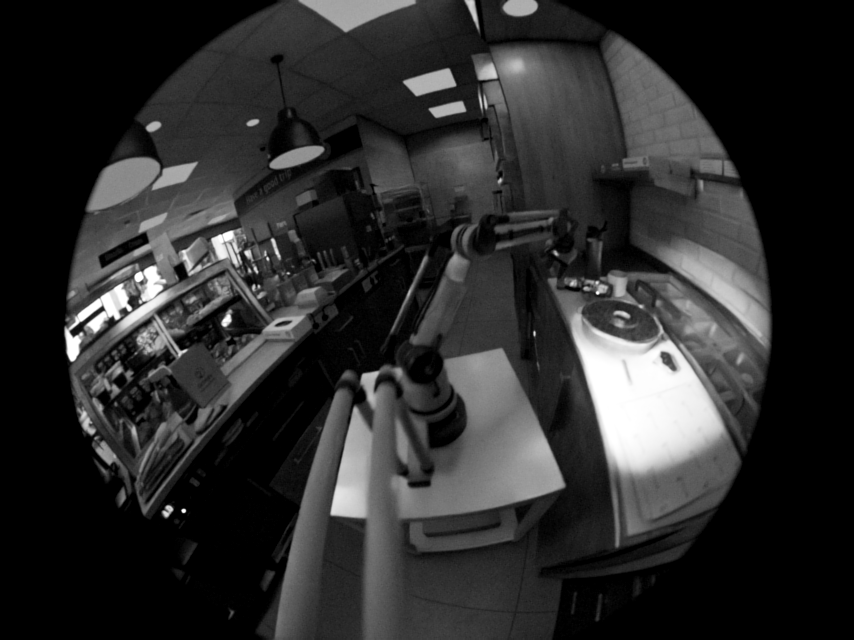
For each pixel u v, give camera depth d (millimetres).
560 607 322
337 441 153
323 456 135
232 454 560
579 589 298
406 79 1707
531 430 463
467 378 666
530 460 401
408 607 522
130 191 387
